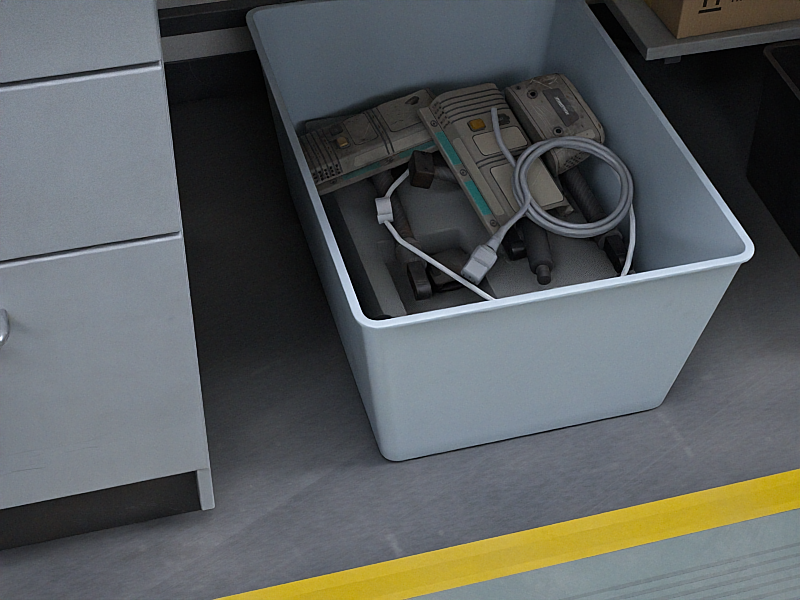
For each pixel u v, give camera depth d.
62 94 0.970
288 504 1.424
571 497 1.440
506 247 1.511
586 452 1.485
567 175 1.582
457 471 1.461
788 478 1.465
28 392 1.165
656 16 1.750
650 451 1.488
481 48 1.744
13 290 1.083
